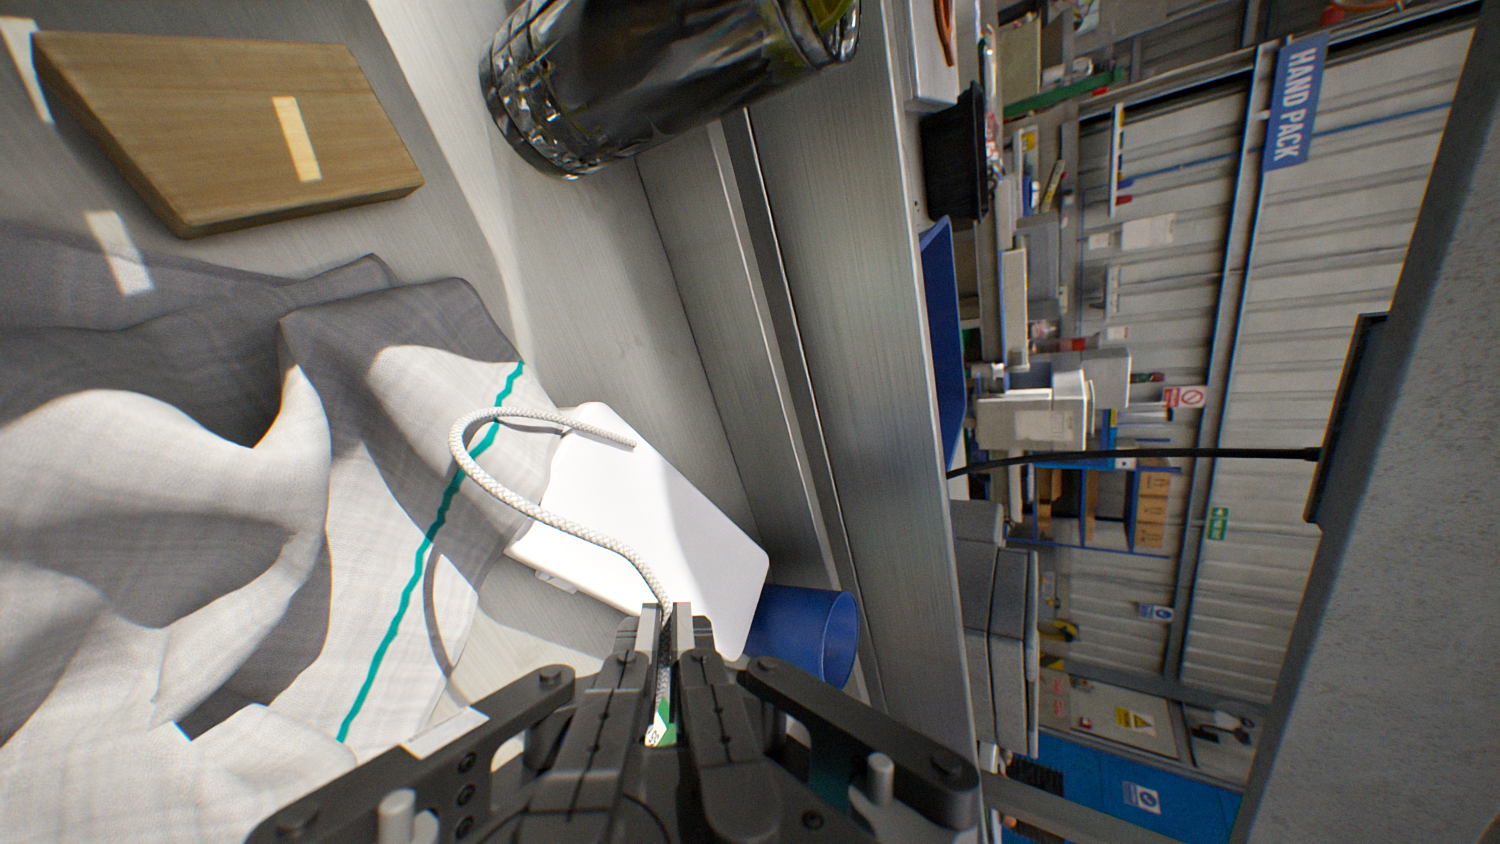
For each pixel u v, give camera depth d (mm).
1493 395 210
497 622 216
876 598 447
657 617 153
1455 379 213
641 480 243
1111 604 5142
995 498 2383
